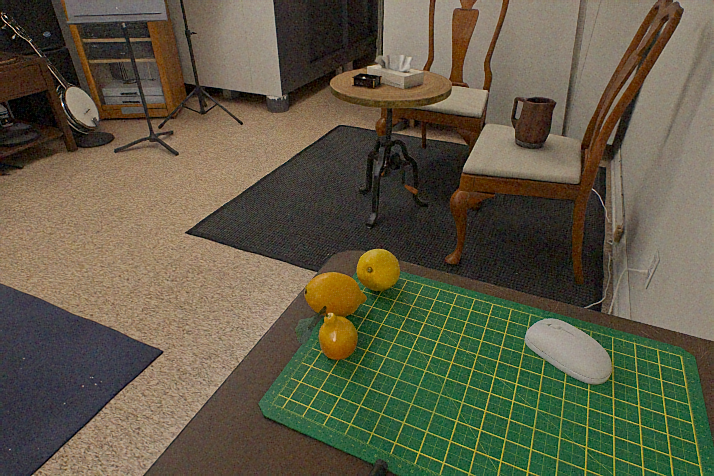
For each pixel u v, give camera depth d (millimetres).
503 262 1941
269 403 505
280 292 1790
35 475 1186
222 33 3453
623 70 1580
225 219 2239
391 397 511
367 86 1907
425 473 439
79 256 1994
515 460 449
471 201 1731
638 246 1676
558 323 567
